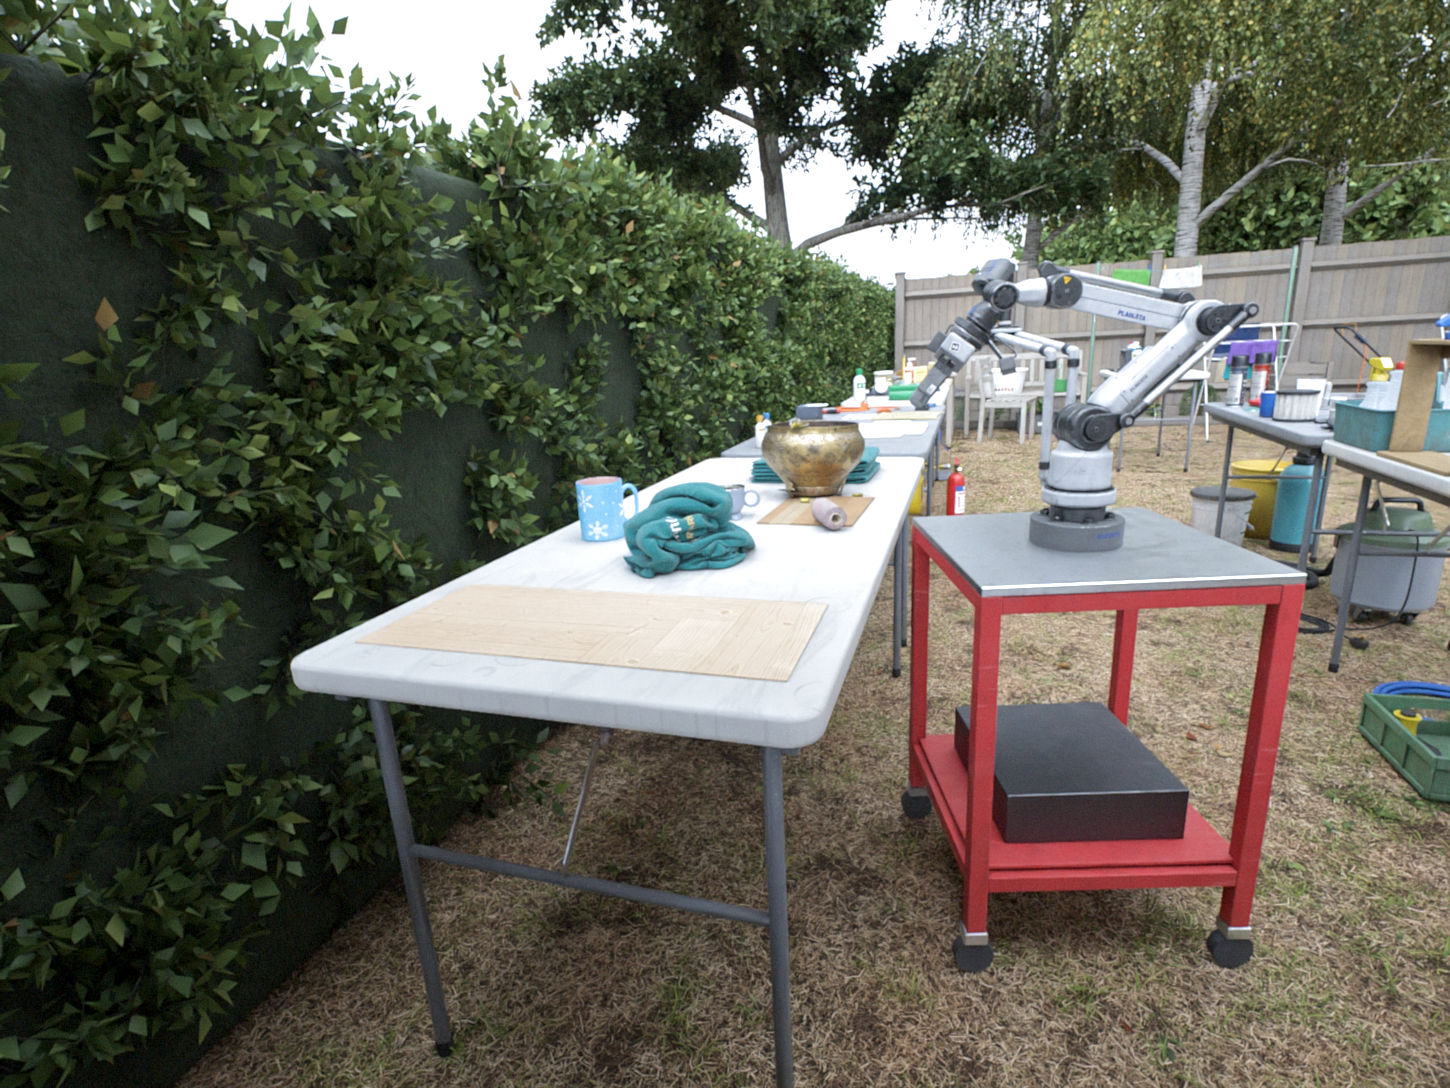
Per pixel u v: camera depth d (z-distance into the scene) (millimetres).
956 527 1517
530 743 2132
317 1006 1365
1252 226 28485
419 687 934
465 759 1694
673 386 2833
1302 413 2692
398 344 1435
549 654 980
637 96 11040
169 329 1120
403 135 1453
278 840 1296
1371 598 2683
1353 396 3284
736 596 1173
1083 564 1237
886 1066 1192
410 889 1156
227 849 1212
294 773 1359
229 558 1235
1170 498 4896
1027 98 11935
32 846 985
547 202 2081
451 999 1363
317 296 1289
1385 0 6906
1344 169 11471
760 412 4004
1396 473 1893
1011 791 1343
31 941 911
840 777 1980
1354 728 2080
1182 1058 1178
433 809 1736
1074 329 8887
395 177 1358
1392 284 7857
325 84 1268
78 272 1013
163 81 1100
